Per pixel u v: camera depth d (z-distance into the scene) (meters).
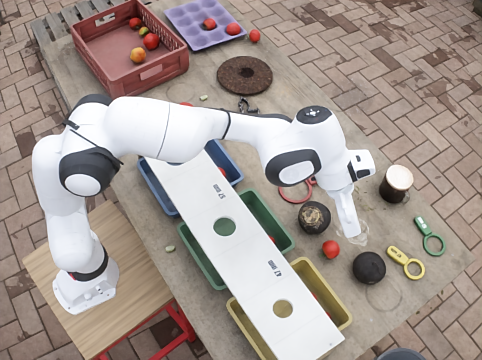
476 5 3.370
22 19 3.155
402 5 3.407
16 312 1.905
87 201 2.270
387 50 3.048
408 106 2.743
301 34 3.089
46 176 0.875
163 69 1.559
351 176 0.947
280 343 0.967
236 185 1.360
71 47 1.722
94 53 1.686
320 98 1.598
